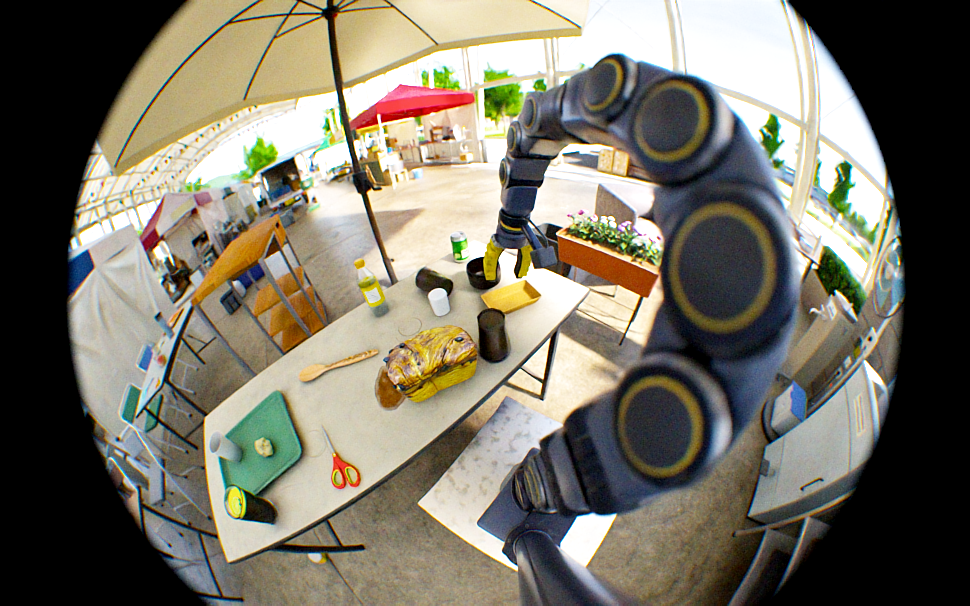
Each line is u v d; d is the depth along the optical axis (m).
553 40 3.510
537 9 1.029
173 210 2.098
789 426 0.428
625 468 0.071
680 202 0.061
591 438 0.099
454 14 1.123
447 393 0.542
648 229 1.528
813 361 0.479
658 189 0.069
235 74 0.597
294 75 1.226
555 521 0.253
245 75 0.711
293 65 1.074
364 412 0.504
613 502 0.072
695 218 0.052
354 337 0.707
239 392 0.513
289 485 0.322
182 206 2.284
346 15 0.827
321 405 0.513
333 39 0.680
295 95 1.517
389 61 1.781
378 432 0.464
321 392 0.546
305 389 0.551
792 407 0.444
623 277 1.165
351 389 0.556
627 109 0.076
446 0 0.921
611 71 0.073
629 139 0.076
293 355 0.654
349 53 1.425
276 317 1.531
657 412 0.059
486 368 0.589
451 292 0.838
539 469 0.163
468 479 0.467
